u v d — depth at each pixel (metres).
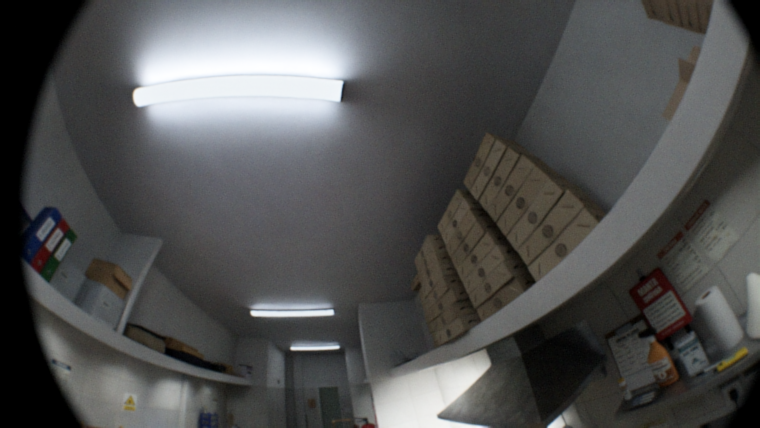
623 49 0.433
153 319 0.977
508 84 0.960
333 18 0.585
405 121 1.027
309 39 0.623
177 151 0.700
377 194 1.338
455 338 0.877
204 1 0.299
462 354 0.804
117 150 0.448
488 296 0.727
